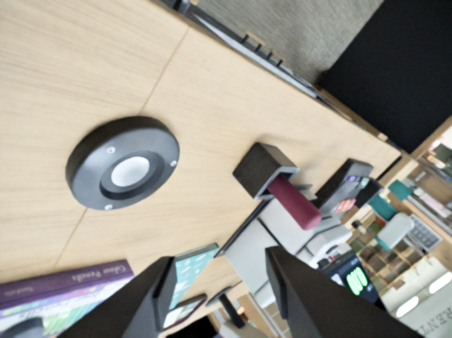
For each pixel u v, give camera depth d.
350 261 0.891
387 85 1.762
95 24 0.180
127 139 0.235
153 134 0.249
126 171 0.264
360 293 0.822
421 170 2.442
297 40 1.807
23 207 0.243
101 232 0.330
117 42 0.196
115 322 0.068
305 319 0.068
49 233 0.282
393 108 1.737
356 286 0.826
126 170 0.263
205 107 0.291
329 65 2.227
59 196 0.258
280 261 0.100
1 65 0.167
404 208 3.641
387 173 1.476
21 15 0.157
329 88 1.964
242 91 0.308
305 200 0.376
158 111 0.259
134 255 0.413
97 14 0.177
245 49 0.851
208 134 0.324
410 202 4.026
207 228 0.501
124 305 0.077
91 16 0.176
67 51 0.182
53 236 0.288
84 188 0.243
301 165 0.562
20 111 0.190
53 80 0.188
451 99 1.580
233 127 0.343
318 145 0.543
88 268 0.358
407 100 1.697
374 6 2.046
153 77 0.231
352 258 0.916
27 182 0.229
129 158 0.256
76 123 0.219
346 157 0.707
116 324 0.067
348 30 2.058
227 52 0.259
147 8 0.192
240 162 0.406
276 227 0.558
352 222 1.686
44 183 0.239
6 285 0.291
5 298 0.282
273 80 0.326
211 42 0.241
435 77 1.626
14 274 0.293
